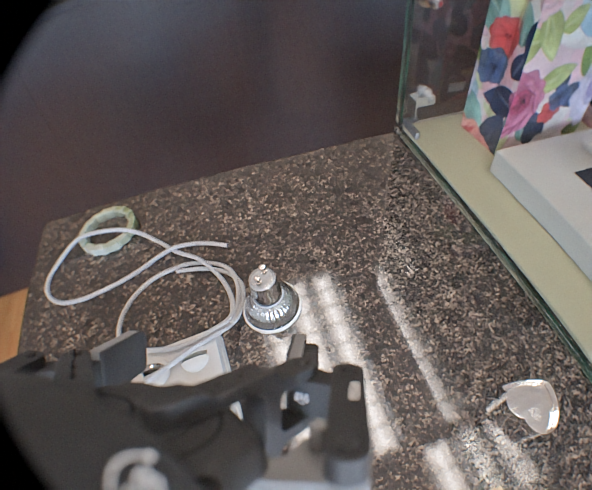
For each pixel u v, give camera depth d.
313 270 0.374
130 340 0.157
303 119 1.350
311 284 0.363
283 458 0.084
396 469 0.255
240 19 0.998
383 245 0.395
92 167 1.163
